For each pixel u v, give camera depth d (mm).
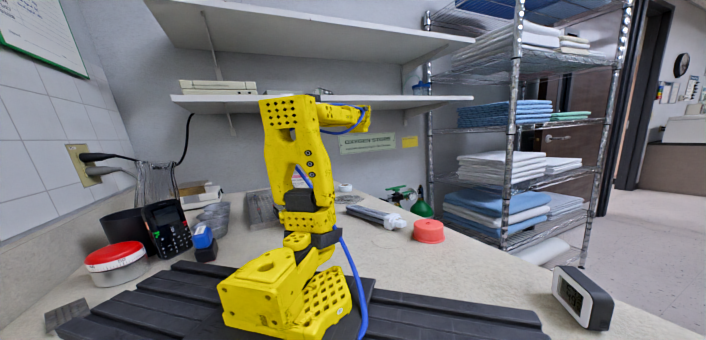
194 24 575
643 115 2464
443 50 901
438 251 357
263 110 214
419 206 1103
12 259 284
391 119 1104
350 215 537
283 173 230
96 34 642
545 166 1112
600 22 1444
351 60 948
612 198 2474
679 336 197
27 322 265
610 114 1123
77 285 331
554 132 1471
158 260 388
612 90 1097
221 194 774
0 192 306
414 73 1109
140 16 672
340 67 951
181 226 404
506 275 291
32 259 308
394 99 744
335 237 255
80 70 522
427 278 295
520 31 737
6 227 303
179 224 401
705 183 2322
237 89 599
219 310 214
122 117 698
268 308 159
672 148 2454
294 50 795
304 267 199
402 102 820
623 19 1022
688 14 2387
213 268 294
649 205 2223
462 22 1172
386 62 1010
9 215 310
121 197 553
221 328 194
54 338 240
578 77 1462
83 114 515
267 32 646
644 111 2452
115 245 345
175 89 738
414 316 198
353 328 185
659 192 2561
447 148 1298
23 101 373
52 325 246
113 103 659
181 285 264
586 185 1808
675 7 2219
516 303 245
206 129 795
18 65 380
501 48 846
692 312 1020
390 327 189
